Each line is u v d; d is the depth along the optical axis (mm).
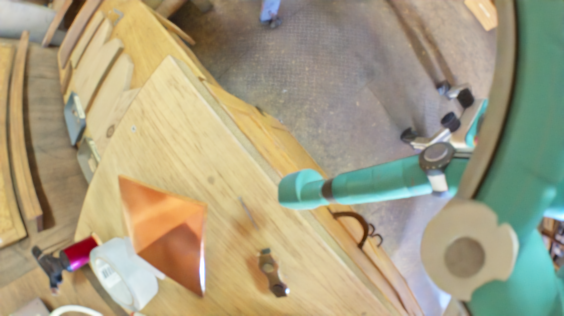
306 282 177
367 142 998
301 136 1046
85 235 238
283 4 946
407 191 59
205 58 1059
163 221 150
